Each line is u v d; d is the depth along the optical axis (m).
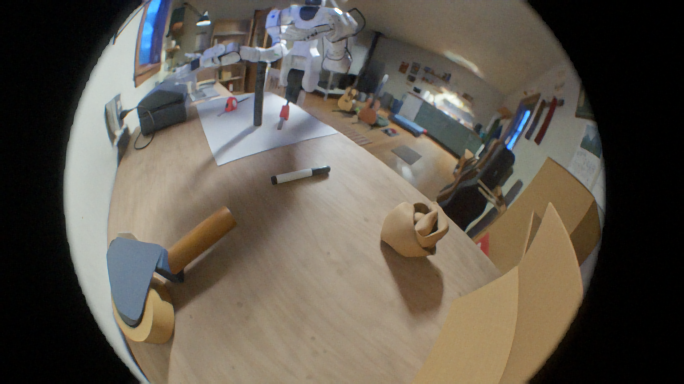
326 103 3.613
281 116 0.481
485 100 2.915
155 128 0.314
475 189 1.103
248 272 0.197
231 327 0.136
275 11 0.538
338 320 0.184
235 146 0.371
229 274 0.185
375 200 0.370
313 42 0.717
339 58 0.610
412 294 0.231
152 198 0.201
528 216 0.362
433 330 0.184
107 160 0.127
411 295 0.229
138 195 0.186
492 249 0.520
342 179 0.390
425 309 0.213
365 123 3.253
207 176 0.286
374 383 0.117
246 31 2.051
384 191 0.402
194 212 0.226
